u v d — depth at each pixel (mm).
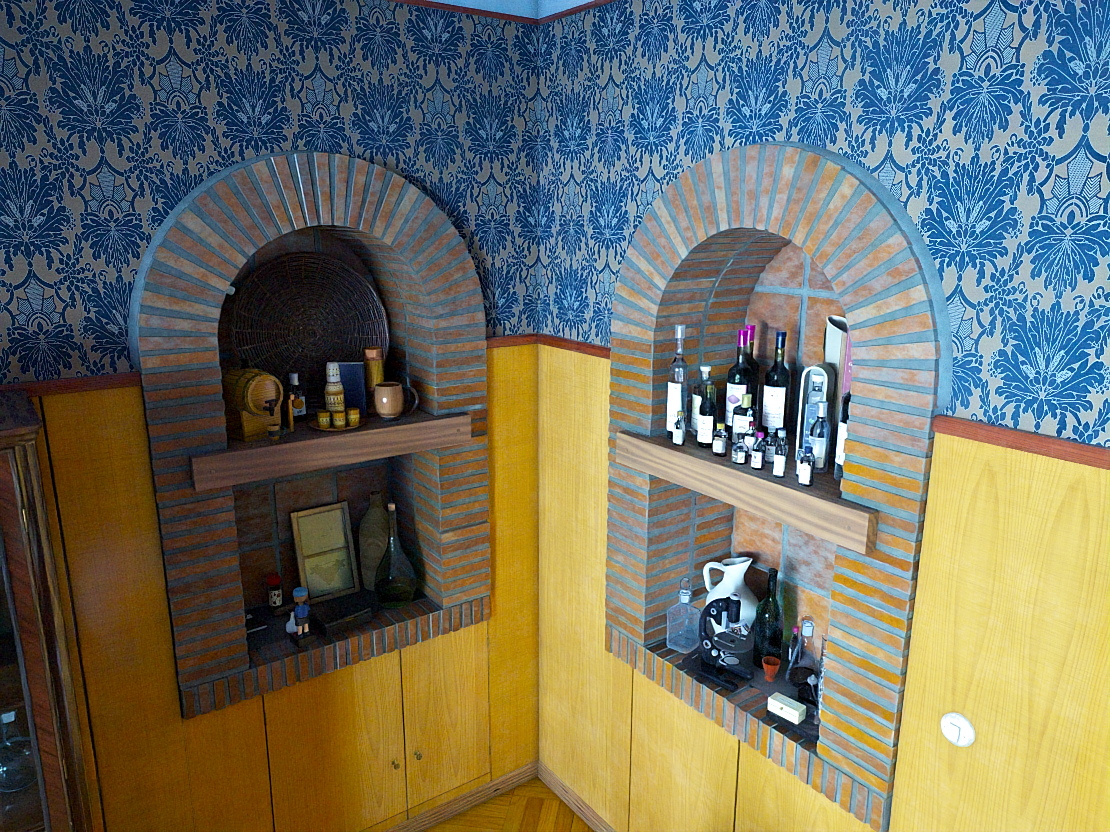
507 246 2865
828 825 2212
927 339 1766
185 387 2303
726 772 2509
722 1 2126
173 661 2464
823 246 1939
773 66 2027
